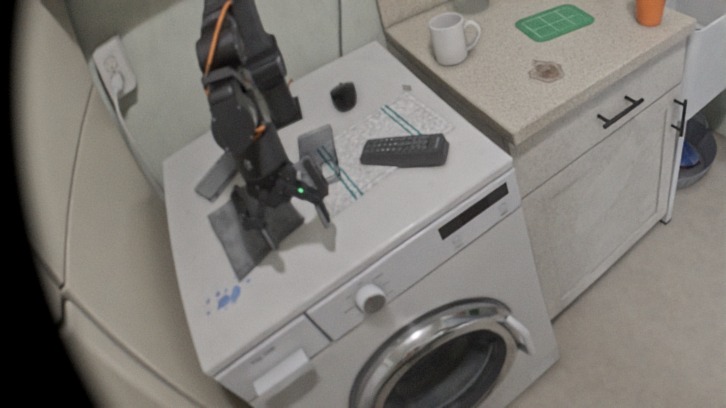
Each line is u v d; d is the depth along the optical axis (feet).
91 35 1.357
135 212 1.484
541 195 3.383
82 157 0.991
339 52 3.378
